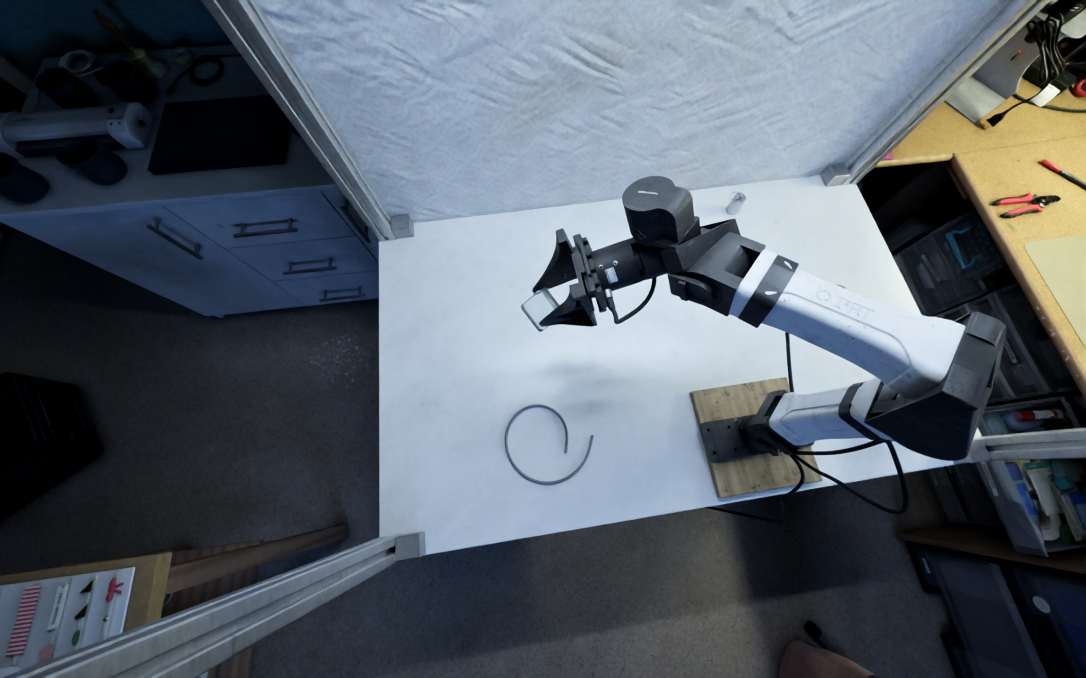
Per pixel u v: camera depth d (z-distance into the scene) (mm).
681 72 670
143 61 1109
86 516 1438
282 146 1039
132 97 1074
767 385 795
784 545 1434
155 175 1029
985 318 353
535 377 812
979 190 1044
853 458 765
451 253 907
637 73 660
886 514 1472
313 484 1484
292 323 1699
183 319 1699
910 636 1345
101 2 1075
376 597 1364
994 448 736
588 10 557
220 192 1013
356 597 1364
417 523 718
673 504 734
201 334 1677
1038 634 1073
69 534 1418
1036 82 1170
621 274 495
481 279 886
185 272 1325
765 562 1414
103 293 1735
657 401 798
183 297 1471
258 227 1162
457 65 602
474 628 1338
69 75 1039
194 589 1181
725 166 913
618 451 765
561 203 949
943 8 634
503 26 560
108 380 1607
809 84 733
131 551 1402
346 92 615
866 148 905
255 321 1700
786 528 1452
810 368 825
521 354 828
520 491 738
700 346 839
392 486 739
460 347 832
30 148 1018
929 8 630
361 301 1737
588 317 537
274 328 1690
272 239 1221
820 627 1350
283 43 536
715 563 1412
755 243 439
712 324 856
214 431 1544
